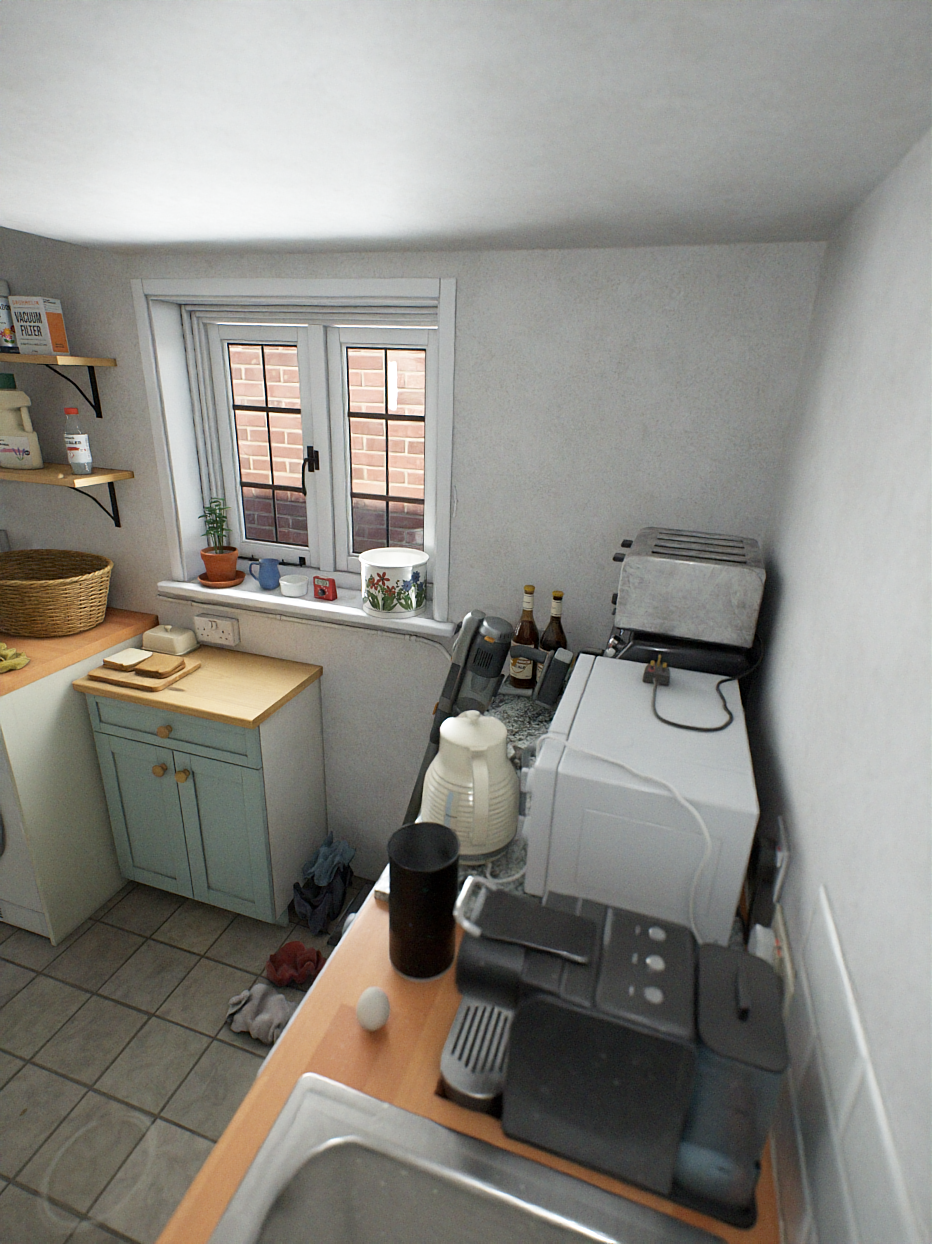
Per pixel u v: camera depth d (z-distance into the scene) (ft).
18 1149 5.000
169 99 2.474
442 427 5.515
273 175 3.346
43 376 6.712
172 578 7.075
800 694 3.109
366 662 6.634
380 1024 2.757
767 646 4.184
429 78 2.201
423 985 3.017
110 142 2.982
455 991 2.994
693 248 4.566
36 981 6.307
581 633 5.785
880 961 1.777
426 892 2.842
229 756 6.070
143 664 6.394
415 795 6.181
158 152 3.082
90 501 7.075
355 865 7.658
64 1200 4.712
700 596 4.096
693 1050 2.011
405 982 3.029
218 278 5.715
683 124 2.503
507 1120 2.387
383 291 5.295
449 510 5.749
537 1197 2.266
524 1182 2.305
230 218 4.330
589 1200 2.263
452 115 2.495
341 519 6.788
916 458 2.068
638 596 4.234
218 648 7.147
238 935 6.866
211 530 6.731
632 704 3.698
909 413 2.199
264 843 6.316
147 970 6.448
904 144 2.648
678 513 5.183
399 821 7.212
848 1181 1.735
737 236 4.274
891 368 2.479
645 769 3.085
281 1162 2.338
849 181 3.116
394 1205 2.436
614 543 5.424
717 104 2.322
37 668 5.992
